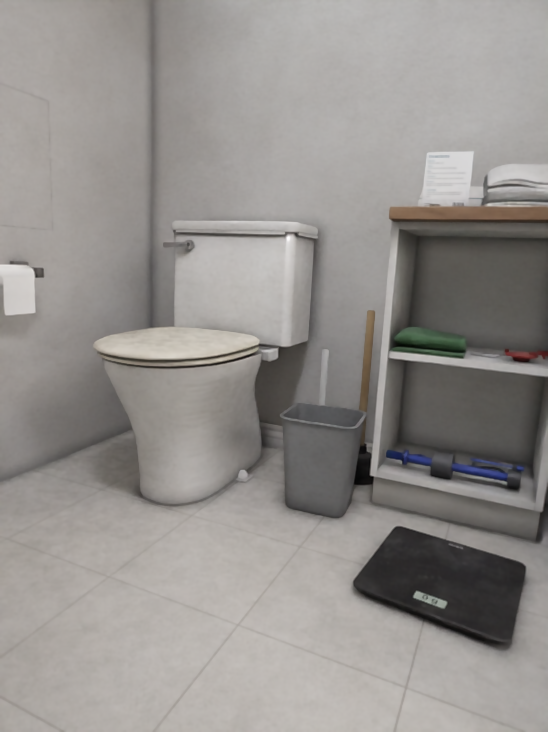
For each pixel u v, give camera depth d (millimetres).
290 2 1609
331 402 1758
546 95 1365
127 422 1967
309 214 1689
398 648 907
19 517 1293
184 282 1679
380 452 1403
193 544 1208
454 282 1501
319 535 1274
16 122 1395
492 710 788
